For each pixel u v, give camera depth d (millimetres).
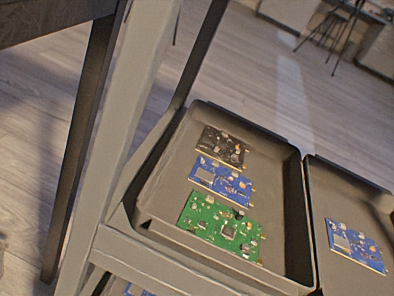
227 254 291
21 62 1514
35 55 1613
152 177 332
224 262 283
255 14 5303
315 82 3322
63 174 584
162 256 269
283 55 3719
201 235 337
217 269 310
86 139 545
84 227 271
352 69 4829
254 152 519
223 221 366
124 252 277
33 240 858
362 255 413
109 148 224
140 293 576
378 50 4871
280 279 291
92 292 552
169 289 285
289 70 3288
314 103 2749
